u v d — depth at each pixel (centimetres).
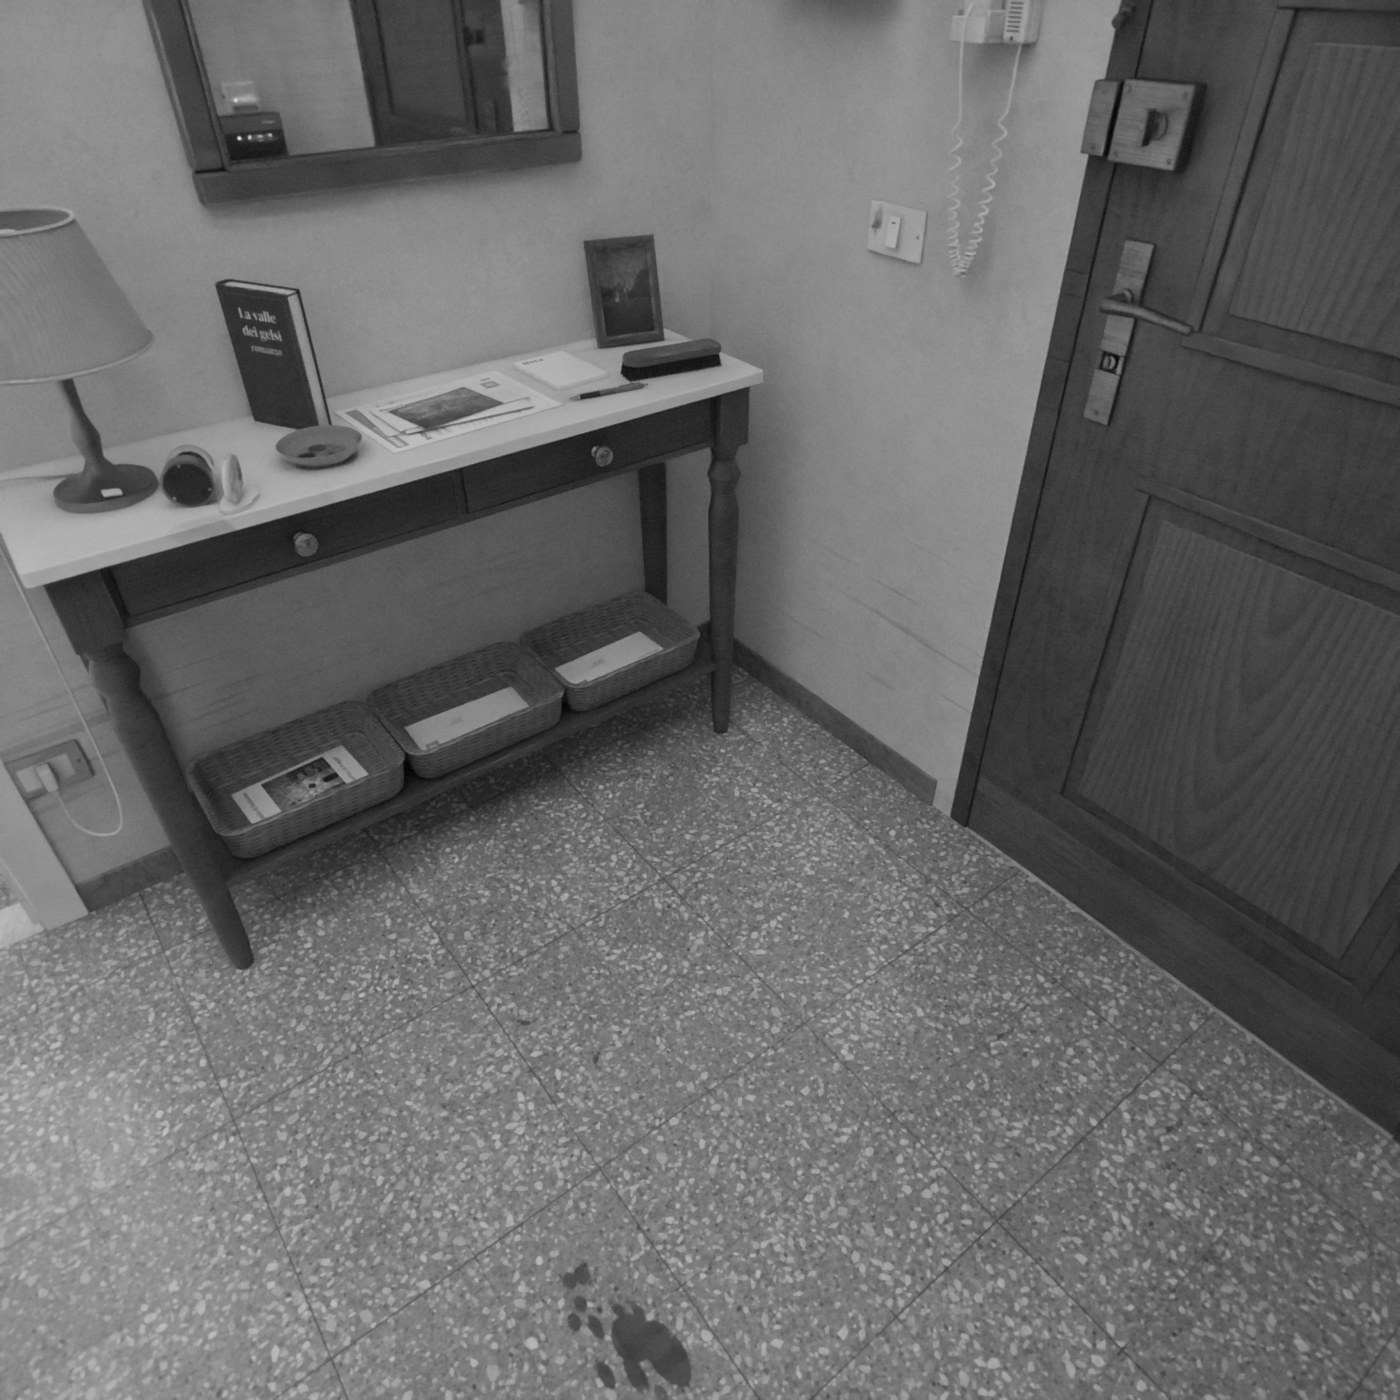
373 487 139.6
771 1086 154.5
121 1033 162.0
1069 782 172.4
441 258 163.9
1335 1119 150.2
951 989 168.7
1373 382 112.2
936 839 196.9
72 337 115.4
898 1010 165.4
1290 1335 127.0
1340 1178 143.1
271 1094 153.4
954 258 151.0
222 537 133.9
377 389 166.1
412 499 148.4
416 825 200.0
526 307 177.3
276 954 174.6
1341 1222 138.2
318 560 144.2
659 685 204.0
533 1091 153.8
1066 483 150.2
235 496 130.0
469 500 154.4
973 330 153.1
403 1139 147.7
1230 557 133.5
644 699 202.1
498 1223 138.0
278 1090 154.0
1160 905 166.2
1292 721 135.1
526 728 188.2
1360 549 120.5
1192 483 134.4
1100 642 155.3
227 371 152.4
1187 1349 125.7
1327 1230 137.3
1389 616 120.3
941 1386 122.5
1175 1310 129.3
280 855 166.2
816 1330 127.4
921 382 165.2
